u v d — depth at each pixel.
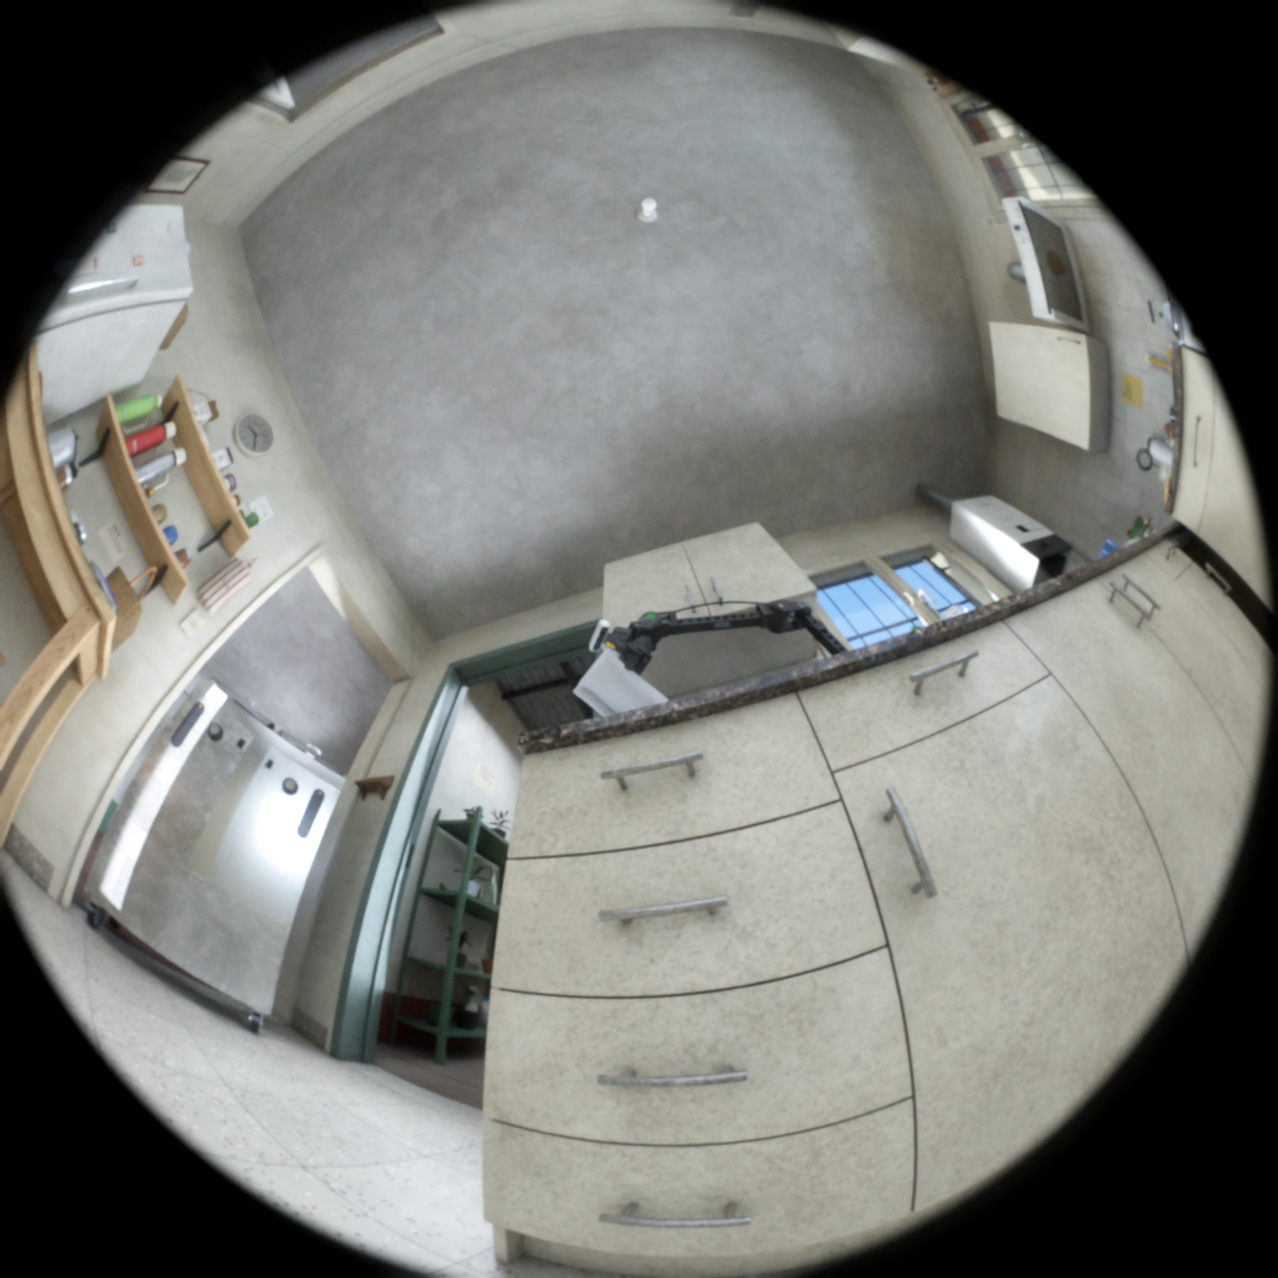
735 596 1.217
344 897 1.037
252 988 0.423
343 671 2.658
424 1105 0.387
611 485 1.858
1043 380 0.643
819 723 0.469
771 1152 0.091
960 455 1.558
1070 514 0.946
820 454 1.702
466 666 2.074
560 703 3.299
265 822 0.828
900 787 0.352
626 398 1.576
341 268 0.926
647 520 1.980
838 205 0.748
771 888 0.332
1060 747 0.250
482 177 0.737
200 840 0.587
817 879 0.319
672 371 1.487
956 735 0.358
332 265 0.895
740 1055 0.198
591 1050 0.237
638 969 0.305
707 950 0.302
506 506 1.913
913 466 1.667
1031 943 0.128
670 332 1.362
